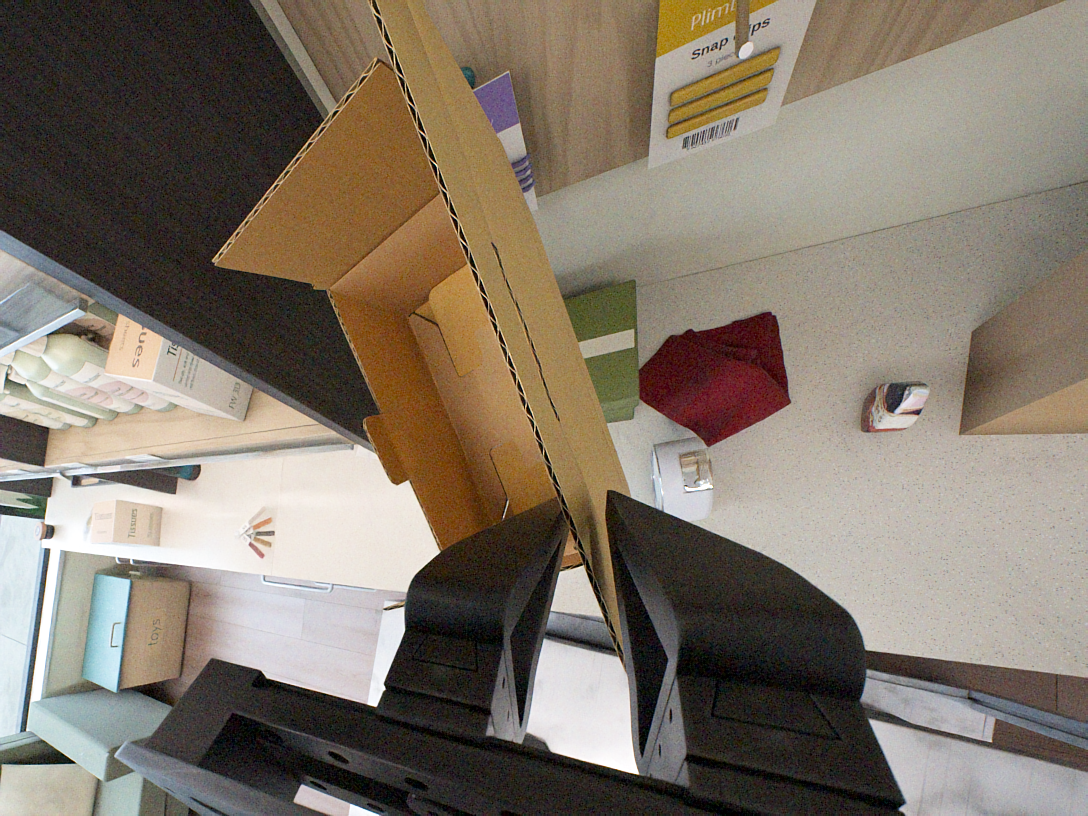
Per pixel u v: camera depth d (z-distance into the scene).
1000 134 0.361
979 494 0.407
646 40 0.308
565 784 0.055
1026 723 0.718
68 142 0.216
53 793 1.838
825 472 0.465
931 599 0.417
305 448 0.528
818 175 0.409
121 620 2.074
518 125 0.343
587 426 0.177
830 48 0.304
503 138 0.354
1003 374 0.378
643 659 0.091
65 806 1.853
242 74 0.306
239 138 0.307
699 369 0.519
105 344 0.764
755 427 0.500
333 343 0.415
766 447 0.493
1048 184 0.399
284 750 0.096
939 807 0.382
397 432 0.306
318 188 0.172
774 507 0.485
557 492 0.109
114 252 0.237
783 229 0.472
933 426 0.427
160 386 0.450
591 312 0.531
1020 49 0.307
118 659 2.055
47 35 0.206
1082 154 0.371
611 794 0.052
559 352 0.168
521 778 0.057
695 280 0.546
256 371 0.332
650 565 0.073
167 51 0.258
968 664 0.927
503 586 0.073
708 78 0.298
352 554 0.793
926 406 0.431
